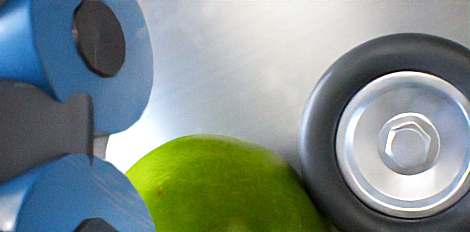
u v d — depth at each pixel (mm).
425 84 246
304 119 250
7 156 90
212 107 306
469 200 241
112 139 318
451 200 246
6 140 91
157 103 311
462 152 248
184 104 309
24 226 84
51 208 88
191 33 305
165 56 309
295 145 299
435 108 249
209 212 239
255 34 298
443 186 250
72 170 91
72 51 97
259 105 301
